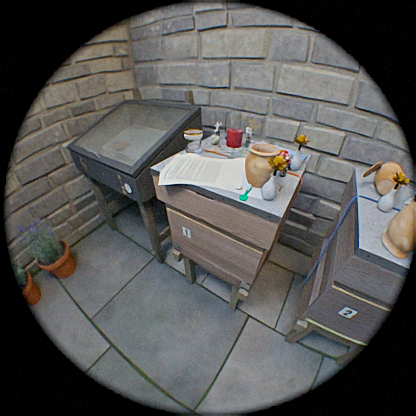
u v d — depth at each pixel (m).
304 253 1.435
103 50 1.068
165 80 1.235
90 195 1.439
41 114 0.938
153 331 0.984
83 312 1.040
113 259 1.357
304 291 0.857
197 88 1.168
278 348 0.915
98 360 0.838
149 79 1.308
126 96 1.381
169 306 1.101
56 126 1.046
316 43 0.690
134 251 1.421
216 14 0.821
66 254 1.138
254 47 0.840
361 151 0.844
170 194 0.703
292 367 0.835
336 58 0.683
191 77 1.129
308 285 0.832
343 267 0.448
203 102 1.185
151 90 1.356
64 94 1.004
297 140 0.602
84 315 1.026
